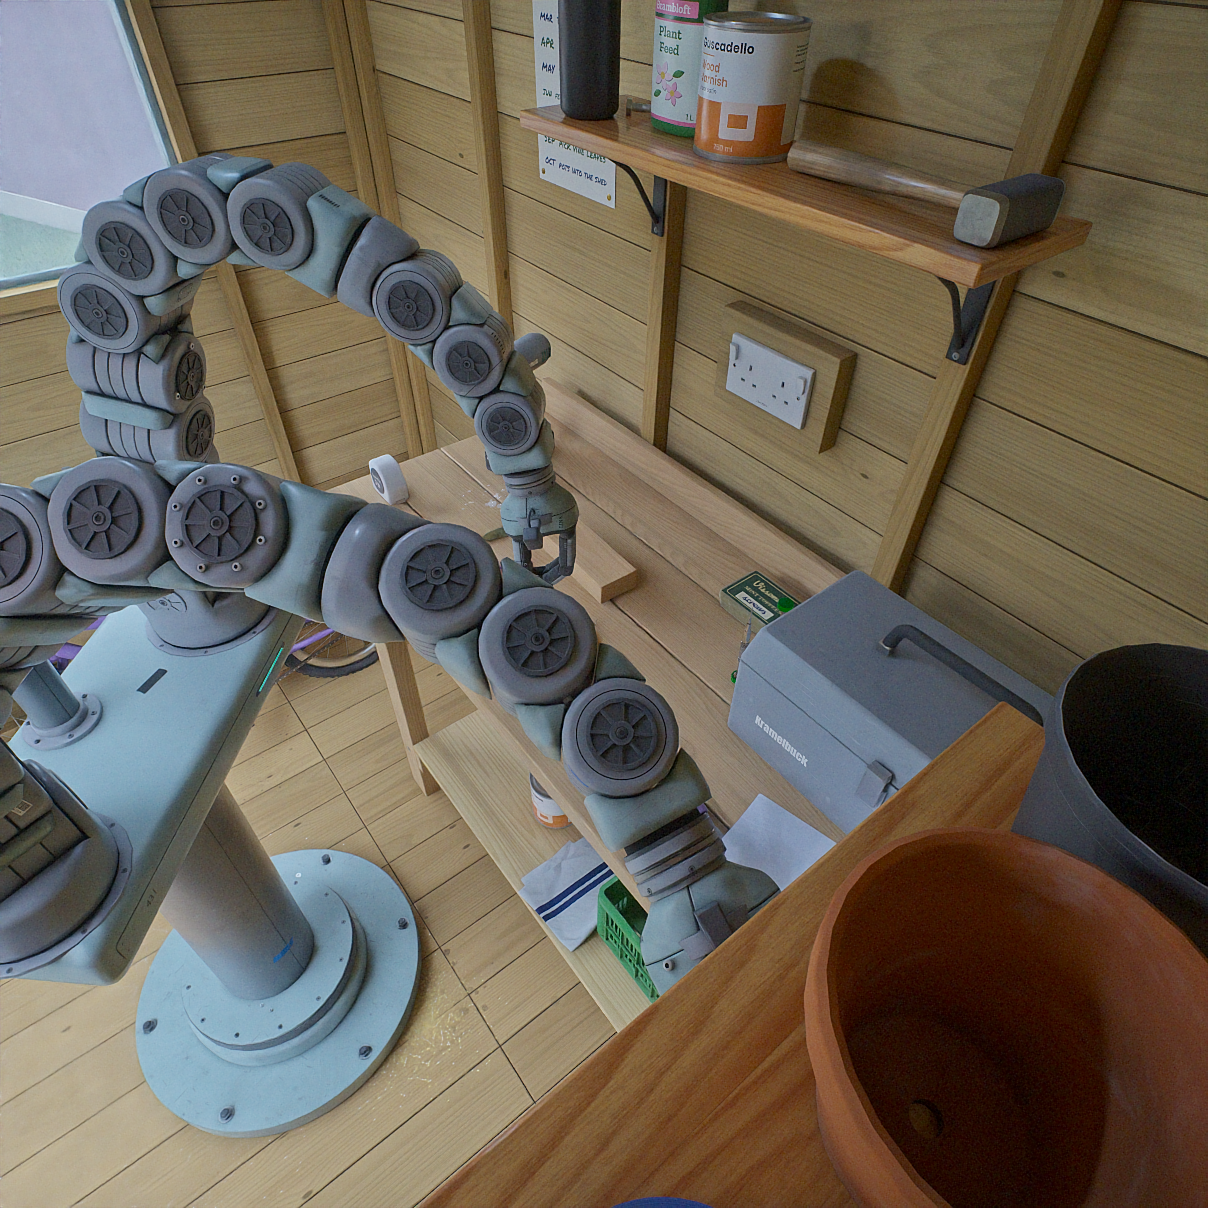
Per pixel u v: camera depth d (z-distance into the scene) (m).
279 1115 1.358
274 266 0.730
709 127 0.793
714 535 1.274
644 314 1.274
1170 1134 0.230
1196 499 0.740
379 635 0.501
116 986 1.556
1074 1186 0.255
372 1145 1.368
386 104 1.658
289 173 0.717
